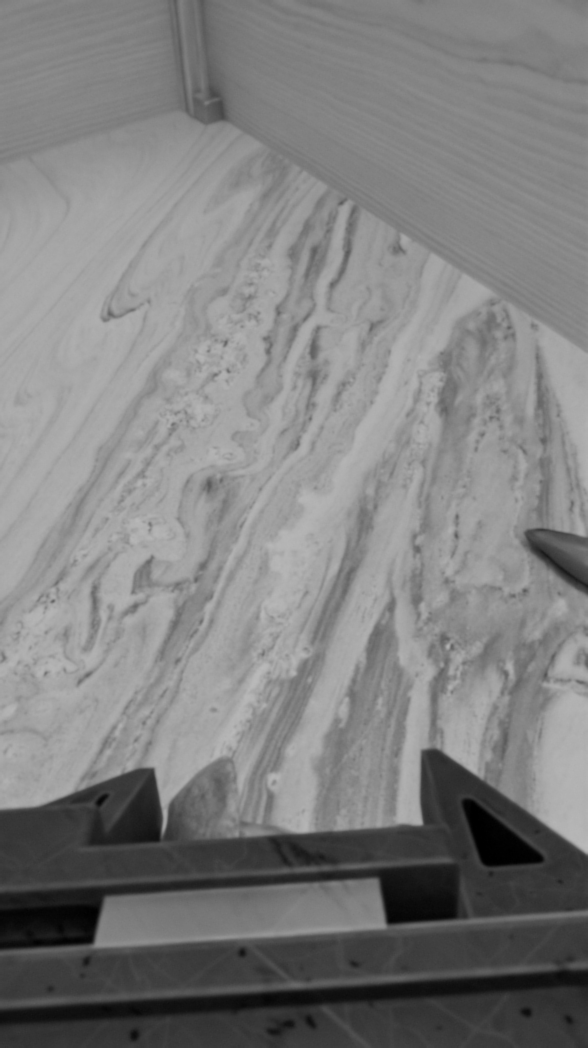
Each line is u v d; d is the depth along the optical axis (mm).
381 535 521
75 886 104
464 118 627
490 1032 86
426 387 616
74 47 817
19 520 529
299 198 805
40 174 838
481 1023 87
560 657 462
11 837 113
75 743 427
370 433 583
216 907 103
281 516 531
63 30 799
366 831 110
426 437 580
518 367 632
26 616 480
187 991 89
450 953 92
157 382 620
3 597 489
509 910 124
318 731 432
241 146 879
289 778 415
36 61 803
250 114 874
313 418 593
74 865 107
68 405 602
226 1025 89
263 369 630
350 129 748
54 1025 90
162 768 418
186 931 99
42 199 804
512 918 104
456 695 446
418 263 728
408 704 442
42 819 116
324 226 770
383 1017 89
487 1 557
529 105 572
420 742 428
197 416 594
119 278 712
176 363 635
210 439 579
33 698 444
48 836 113
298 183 825
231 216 782
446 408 600
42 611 482
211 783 154
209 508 536
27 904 105
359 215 783
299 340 654
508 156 610
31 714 438
